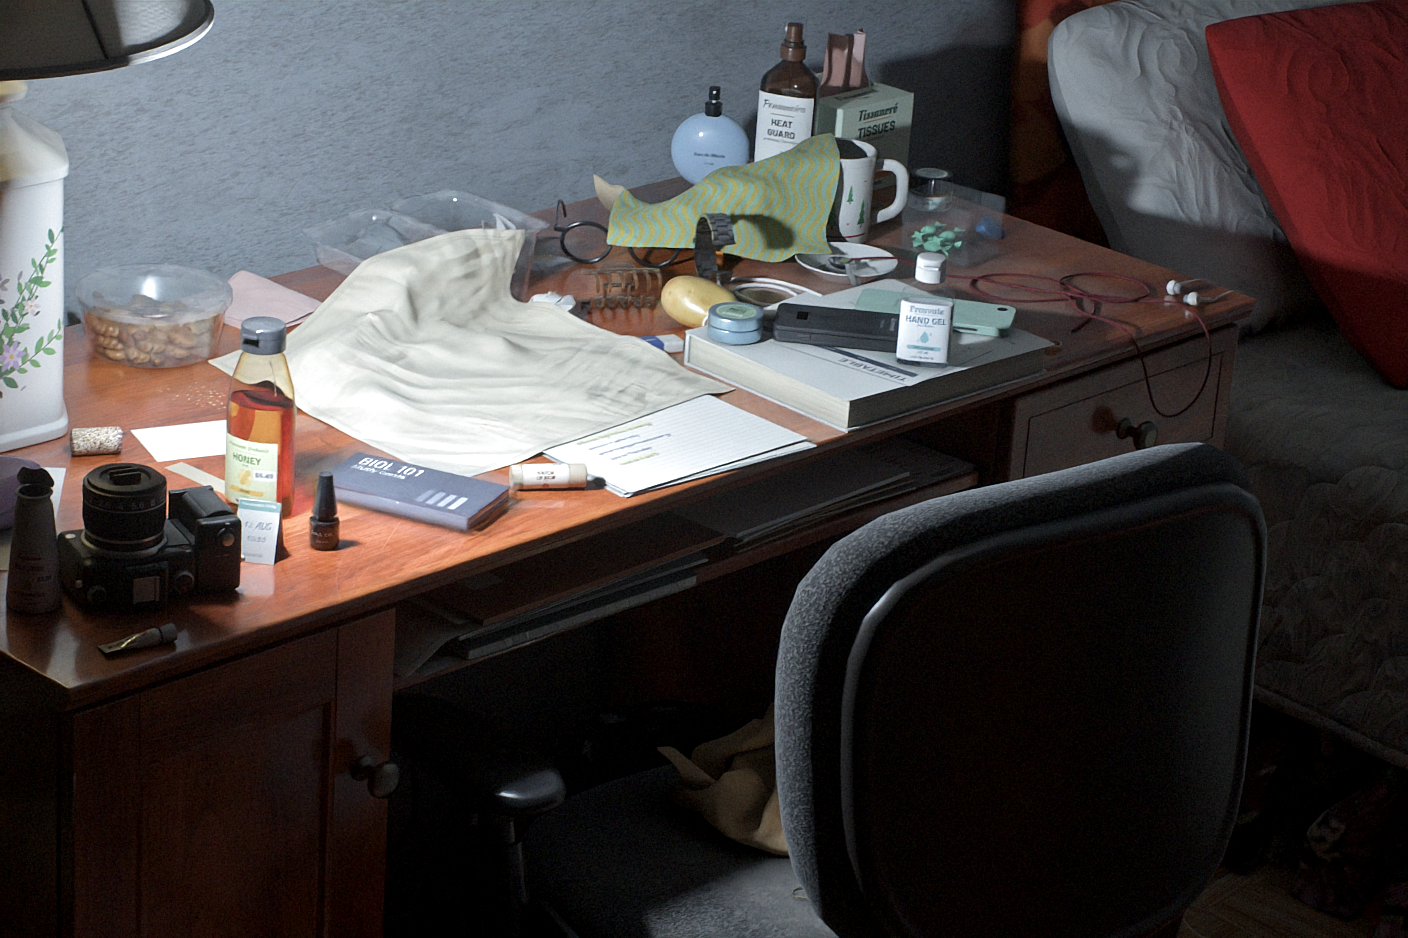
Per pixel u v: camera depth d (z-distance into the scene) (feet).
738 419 10.811
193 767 9.346
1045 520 9.183
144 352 10.917
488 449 10.498
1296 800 13.687
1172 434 12.145
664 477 10.359
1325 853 13.392
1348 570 13.197
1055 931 9.529
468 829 12.934
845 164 12.294
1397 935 13.110
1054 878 9.482
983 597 9.099
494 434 10.582
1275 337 14.242
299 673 9.486
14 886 9.310
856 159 12.305
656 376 11.069
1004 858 9.380
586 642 13.091
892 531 9.066
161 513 9.334
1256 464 13.440
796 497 11.051
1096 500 9.274
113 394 10.717
